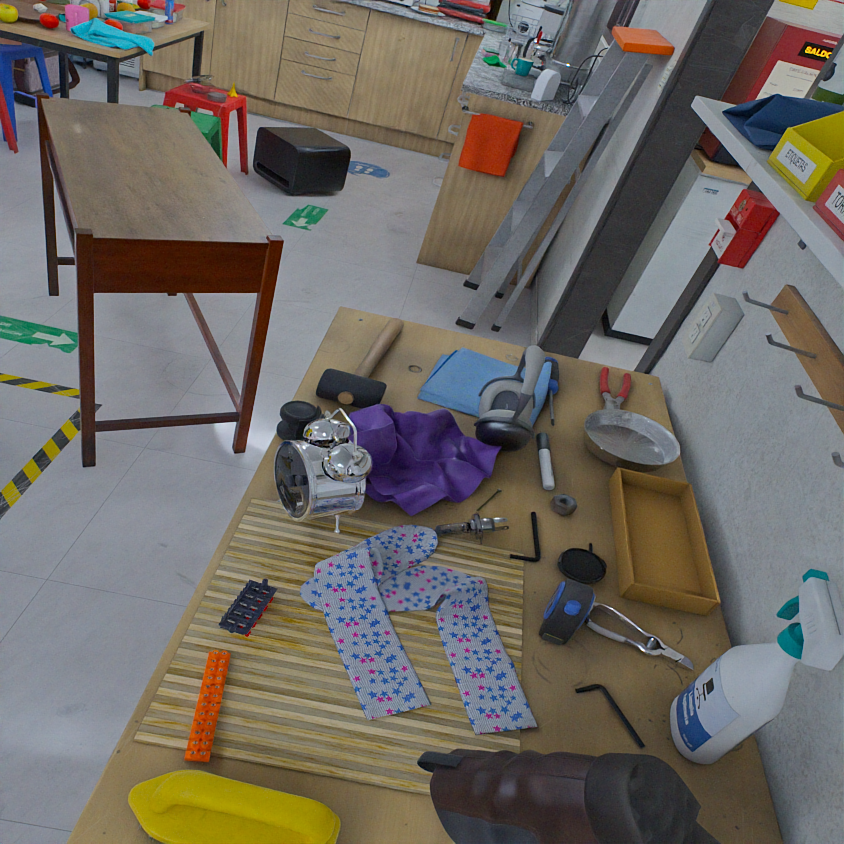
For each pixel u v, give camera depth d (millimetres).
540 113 2976
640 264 3061
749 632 930
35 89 4260
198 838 587
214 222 1696
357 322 1383
